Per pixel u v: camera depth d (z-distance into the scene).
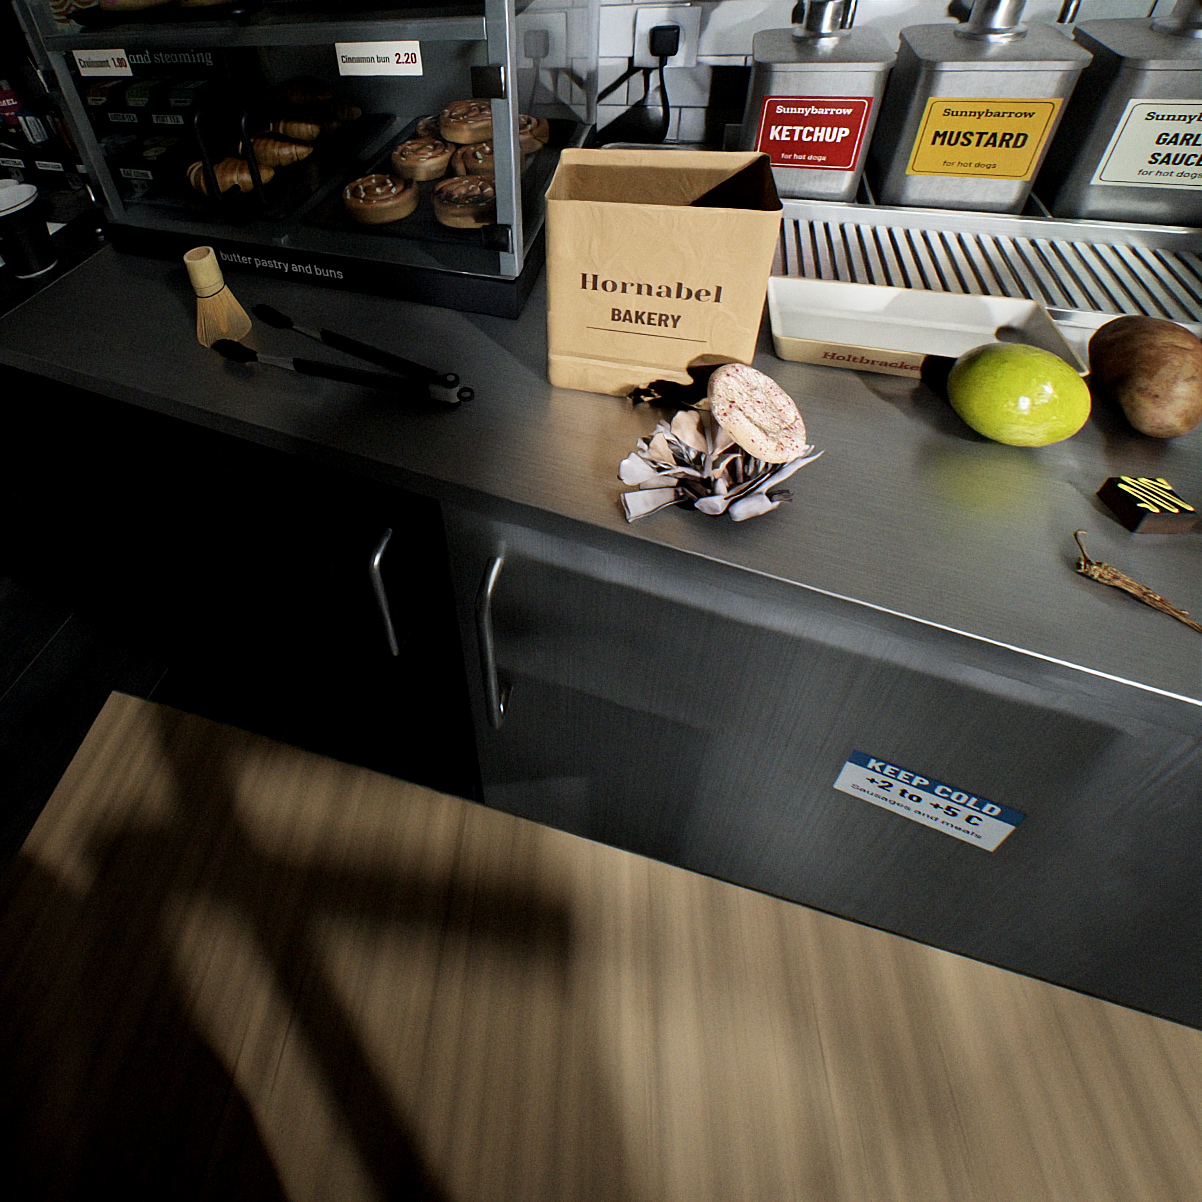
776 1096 0.242
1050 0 0.718
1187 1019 0.477
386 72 0.572
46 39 0.756
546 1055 0.258
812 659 0.449
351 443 0.547
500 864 0.308
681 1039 0.256
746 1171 0.230
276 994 0.282
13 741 1.251
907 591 0.386
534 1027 0.264
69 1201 0.244
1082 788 0.404
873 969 0.265
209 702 1.263
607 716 0.614
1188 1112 0.228
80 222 0.990
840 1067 0.246
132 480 0.824
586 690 0.605
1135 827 0.402
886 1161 0.227
